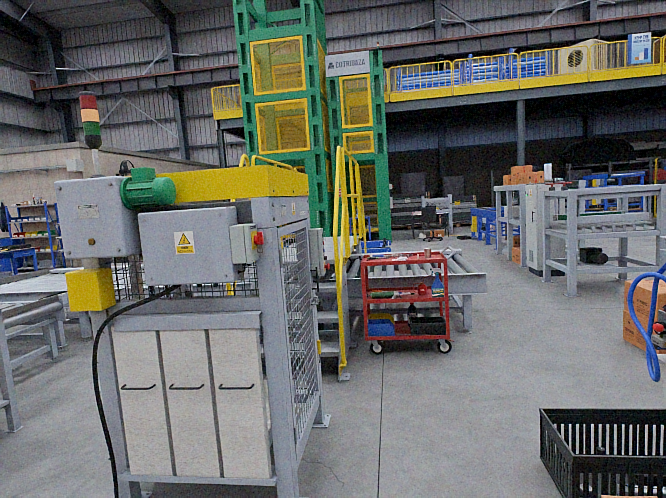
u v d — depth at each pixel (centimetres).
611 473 173.0
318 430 257.1
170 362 181.7
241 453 182.4
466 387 299.4
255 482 182.5
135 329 181.3
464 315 408.7
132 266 206.8
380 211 1204.5
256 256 170.4
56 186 167.3
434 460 220.7
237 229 163.4
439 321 380.1
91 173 1146.5
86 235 168.2
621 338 370.6
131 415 187.7
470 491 196.3
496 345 374.7
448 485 201.3
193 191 175.5
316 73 1122.6
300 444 202.9
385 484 205.0
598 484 193.1
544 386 292.8
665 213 491.3
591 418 208.5
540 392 284.8
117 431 195.5
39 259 1163.5
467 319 408.8
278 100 1147.6
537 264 636.3
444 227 1335.3
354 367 348.1
